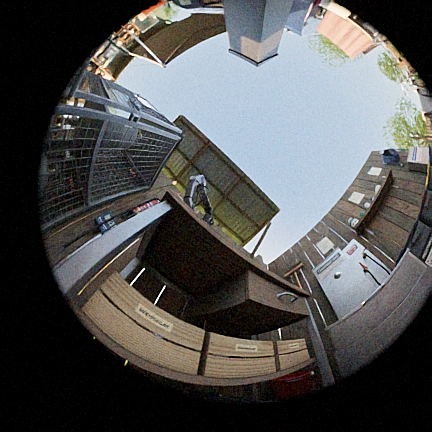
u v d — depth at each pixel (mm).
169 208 357
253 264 439
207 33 788
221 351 114
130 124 341
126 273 296
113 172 637
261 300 317
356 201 1164
